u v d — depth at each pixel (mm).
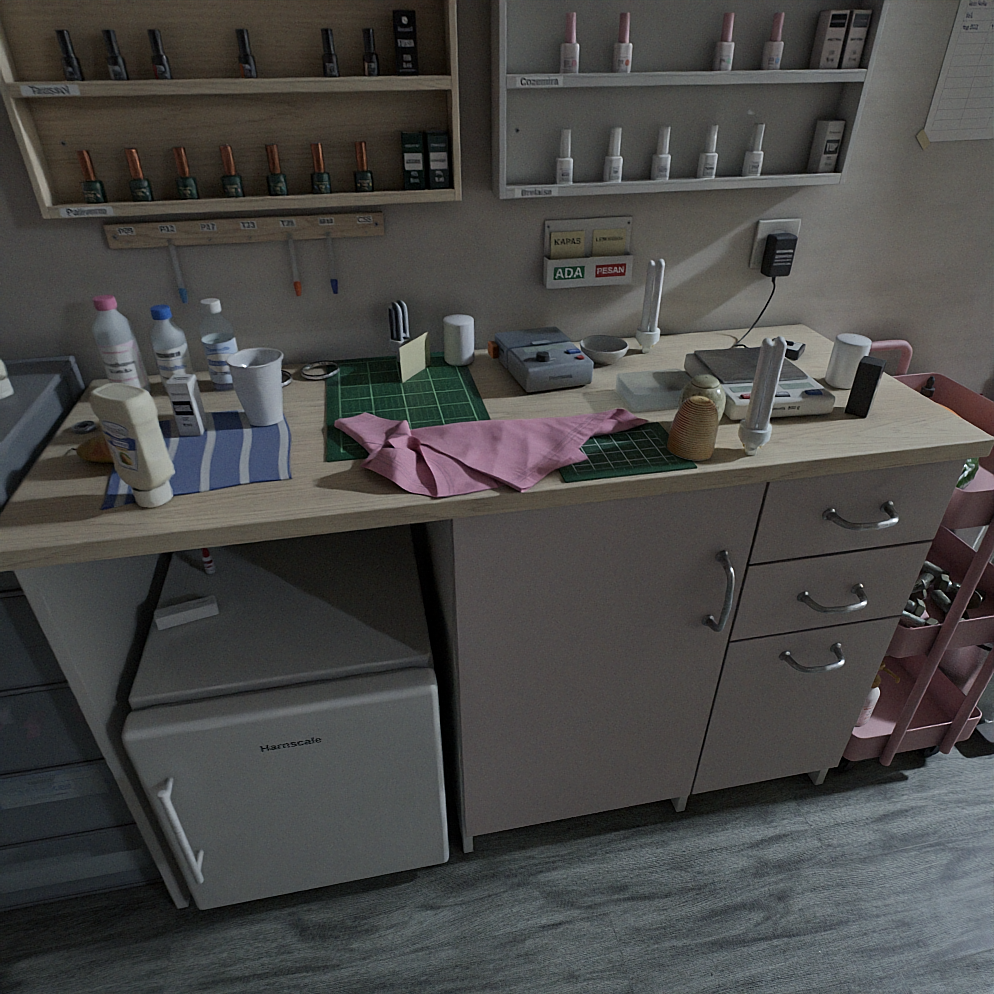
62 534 808
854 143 1219
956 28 1149
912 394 1110
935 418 1039
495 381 1163
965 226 1347
